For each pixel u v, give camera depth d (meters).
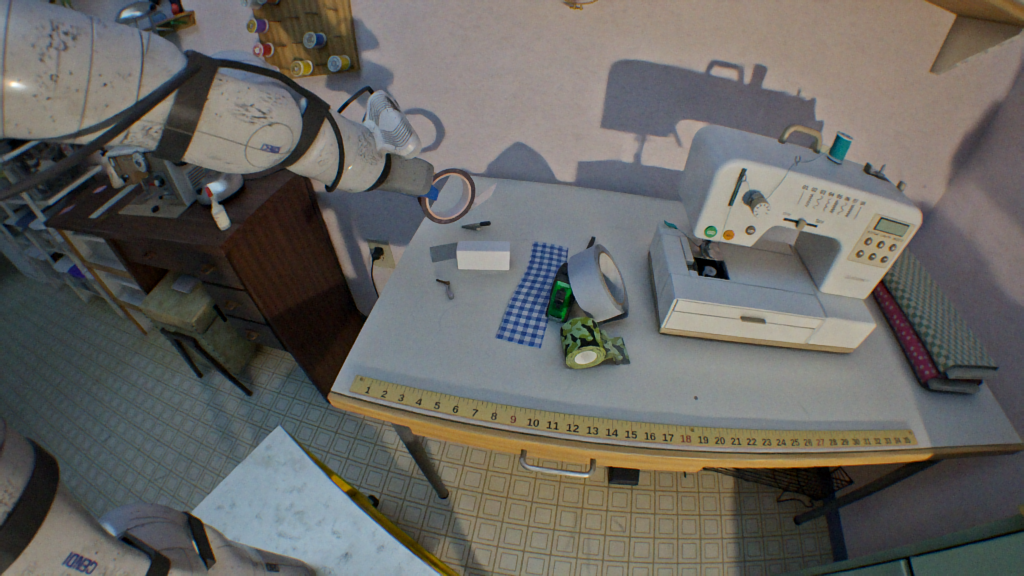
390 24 0.675
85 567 0.109
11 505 0.080
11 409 0.964
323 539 0.446
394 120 0.354
